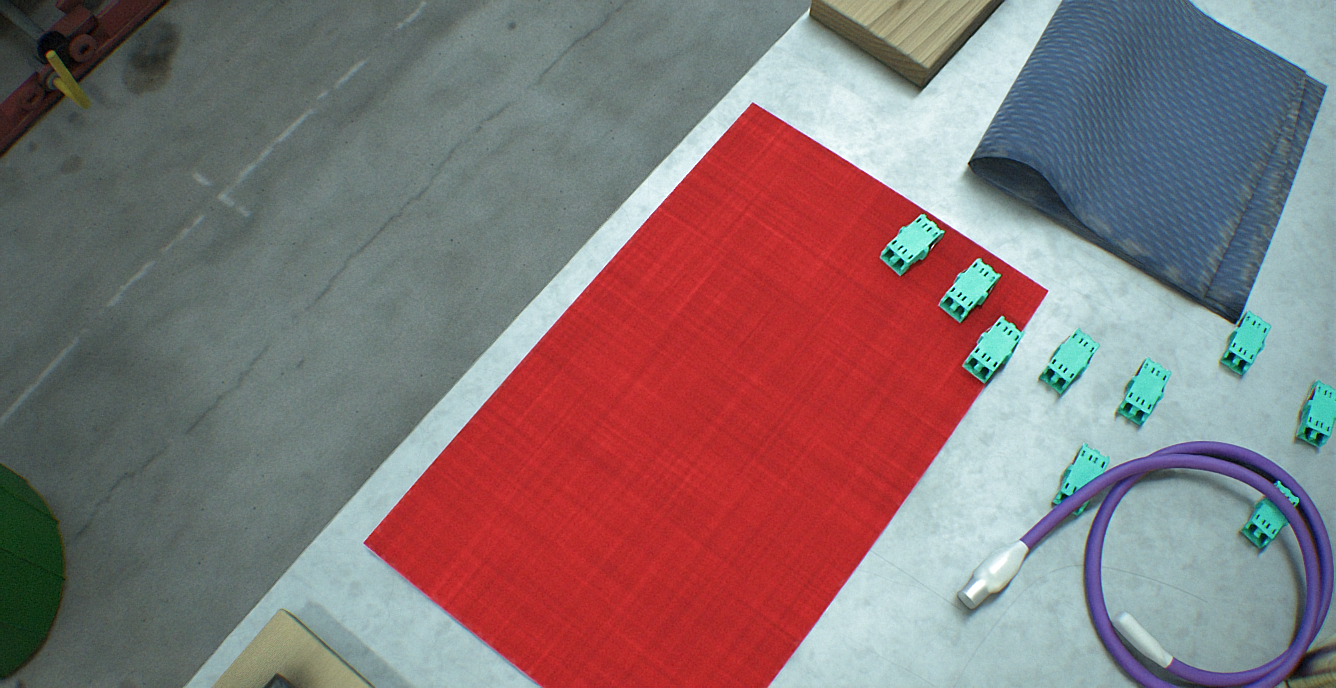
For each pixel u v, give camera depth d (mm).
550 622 467
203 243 1502
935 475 496
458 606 469
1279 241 543
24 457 1382
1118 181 545
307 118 1579
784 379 509
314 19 1647
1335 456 499
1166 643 466
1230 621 470
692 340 516
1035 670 463
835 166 551
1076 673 462
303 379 1428
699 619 469
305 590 474
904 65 567
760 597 472
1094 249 539
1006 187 547
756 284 527
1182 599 474
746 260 531
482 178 1541
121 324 1456
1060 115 534
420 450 498
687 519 485
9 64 1624
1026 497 492
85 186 1538
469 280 1483
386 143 1562
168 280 1481
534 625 467
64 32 1564
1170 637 467
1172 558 481
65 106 1591
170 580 1326
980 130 564
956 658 465
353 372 1433
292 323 1458
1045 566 480
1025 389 511
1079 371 511
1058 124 532
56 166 1551
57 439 1392
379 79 1604
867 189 547
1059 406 508
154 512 1358
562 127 1573
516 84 1600
